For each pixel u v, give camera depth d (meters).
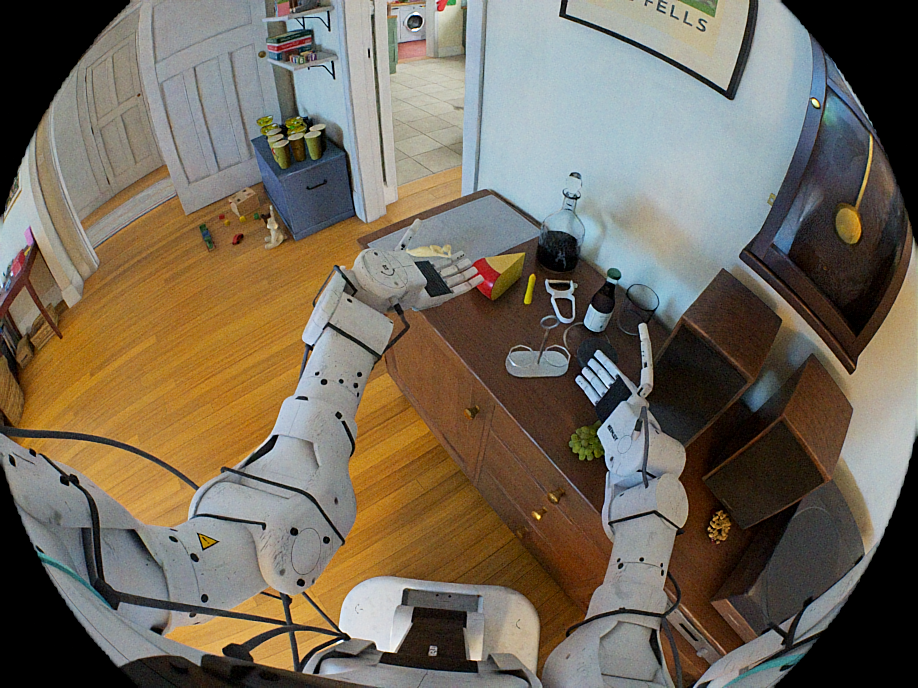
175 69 1.646
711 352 0.524
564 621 1.106
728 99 0.484
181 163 2.206
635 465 0.455
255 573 0.261
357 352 0.469
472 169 1.228
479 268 0.889
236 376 1.685
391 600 0.858
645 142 0.700
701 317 0.549
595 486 0.661
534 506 0.913
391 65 4.437
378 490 1.410
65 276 1.808
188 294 2.007
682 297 0.819
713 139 0.562
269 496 0.321
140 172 3.061
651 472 0.466
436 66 4.782
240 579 0.242
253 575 0.258
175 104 1.855
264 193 2.632
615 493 0.491
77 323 1.868
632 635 0.299
